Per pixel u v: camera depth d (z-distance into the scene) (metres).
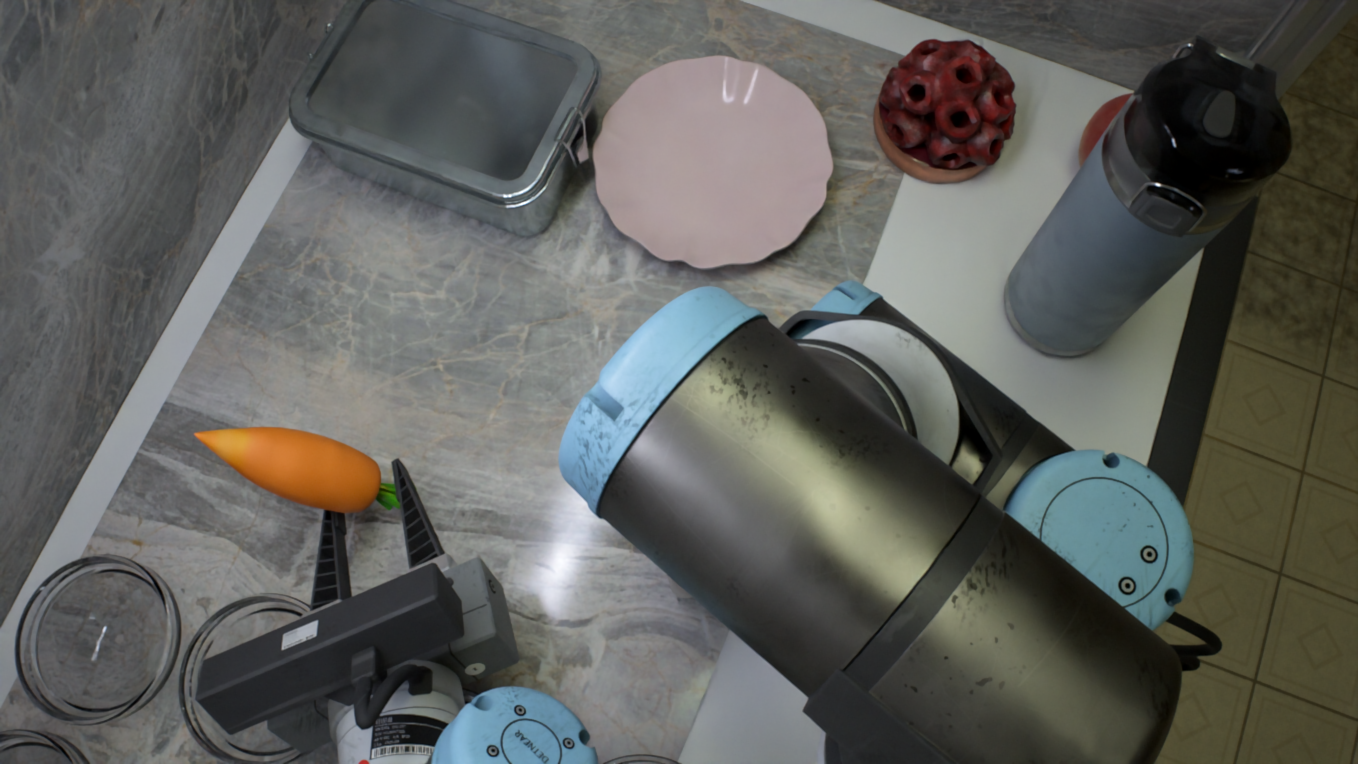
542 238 0.725
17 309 0.570
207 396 0.691
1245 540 1.357
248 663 0.462
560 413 0.686
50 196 0.564
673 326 0.275
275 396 0.690
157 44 0.602
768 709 0.630
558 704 0.412
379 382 0.693
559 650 0.639
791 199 0.722
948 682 0.248
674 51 0.772
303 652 0.458
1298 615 1.326
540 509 0.667
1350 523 1.363
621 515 0.281
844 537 0.256
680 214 0.722
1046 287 0.627
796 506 0.259
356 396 0.690
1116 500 0.461
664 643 0.640
